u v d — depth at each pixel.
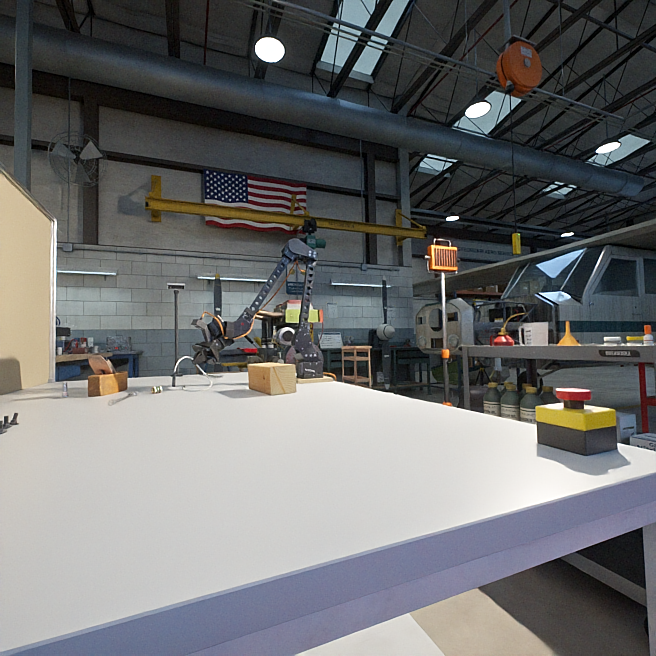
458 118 6.212
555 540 0.342
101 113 5.240
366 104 6.938
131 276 5.165
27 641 0.182
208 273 5.247
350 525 0.291
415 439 0.545
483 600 1.258
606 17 5.984
